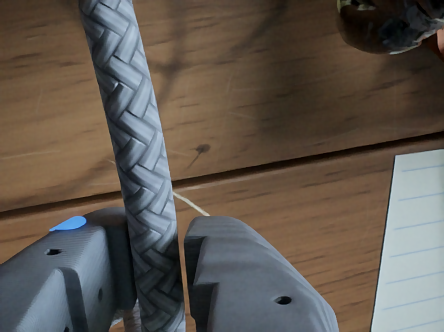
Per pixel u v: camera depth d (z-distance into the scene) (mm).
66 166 278
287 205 314
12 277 104
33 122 270
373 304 344
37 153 273
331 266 330
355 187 322
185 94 285
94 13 103
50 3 259
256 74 292
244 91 292
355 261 334
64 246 110
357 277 337
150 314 118
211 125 292
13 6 255
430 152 328
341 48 300
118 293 119
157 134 107
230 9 280
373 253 335
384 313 348
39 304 100
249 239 110
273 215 313
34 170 275
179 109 286
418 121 322
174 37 277
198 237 112
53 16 261
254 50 288
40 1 258
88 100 274
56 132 273
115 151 108
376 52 184
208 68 285
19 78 263
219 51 284
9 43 258
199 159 295
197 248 112
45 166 276
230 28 283
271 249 108
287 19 289
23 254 108
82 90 272
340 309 339
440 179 334
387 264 339
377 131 317
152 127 106
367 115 313
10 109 266
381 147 322
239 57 287
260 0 283
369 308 344
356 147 322
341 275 333
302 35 293
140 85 105
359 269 336
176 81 282
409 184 330
